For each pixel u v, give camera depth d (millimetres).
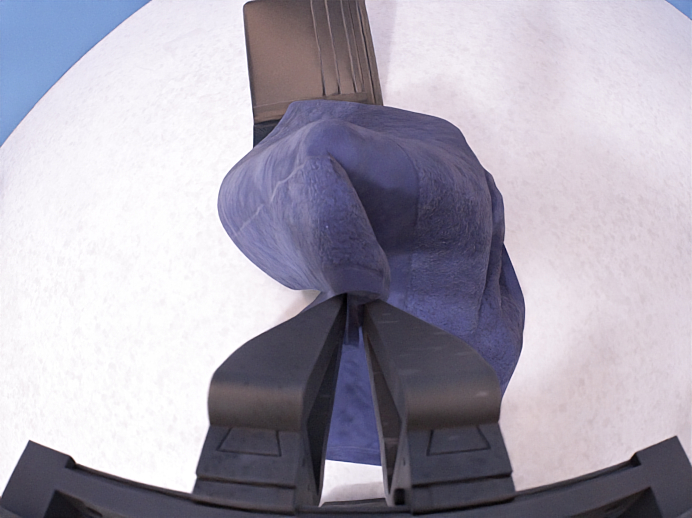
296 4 249
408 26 301
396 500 65
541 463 170
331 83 260
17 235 270
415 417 67
